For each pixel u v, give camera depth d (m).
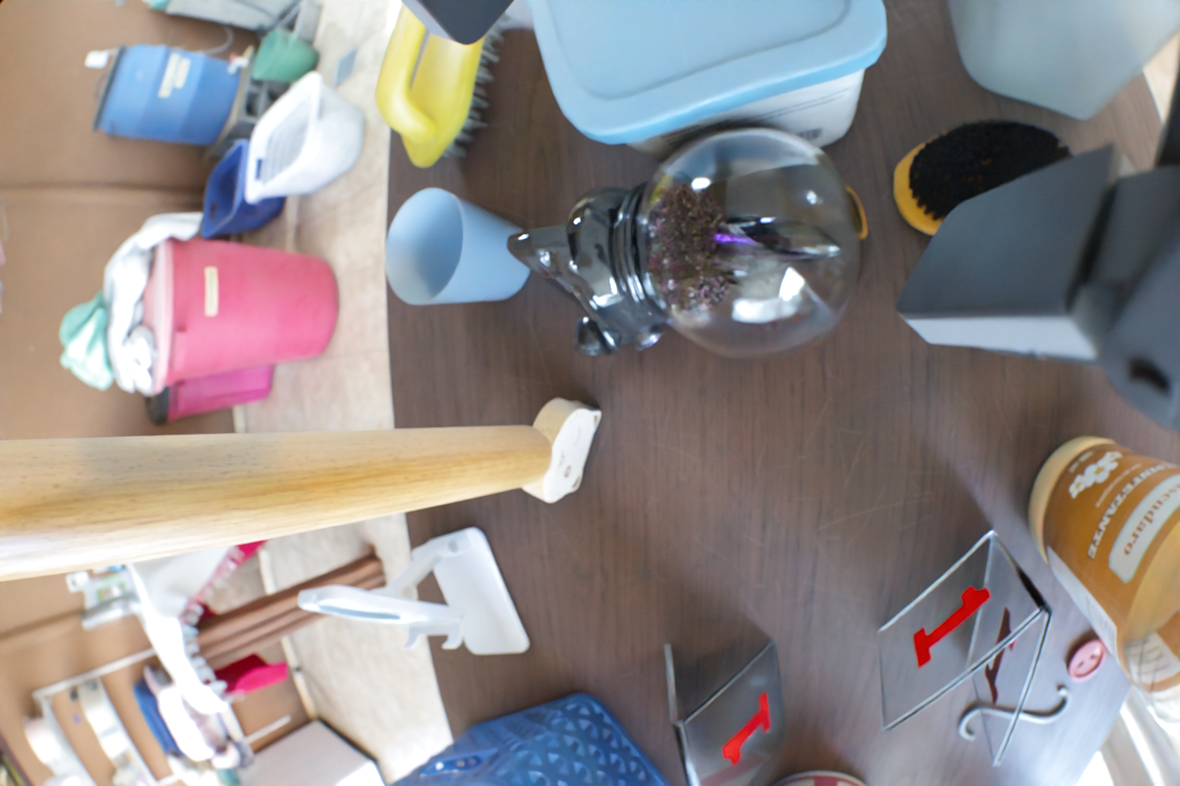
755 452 0.250
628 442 0.284
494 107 0.294
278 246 1.813
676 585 0.282
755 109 0.155
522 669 0.354
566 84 0.158
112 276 0.907
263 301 1.307
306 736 2.176
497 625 0.349
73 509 0.056
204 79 1.275
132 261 0.892
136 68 0.950
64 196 1.041
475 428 0.202
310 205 1.658
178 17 1.240
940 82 0.166
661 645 0.292
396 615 0.292
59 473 0.055
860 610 0.231
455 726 0.415
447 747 0.362
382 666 1.848
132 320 0.960
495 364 0.321
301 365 1.789
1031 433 0.176
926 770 0.212
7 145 0.639
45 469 0.052
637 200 0.188
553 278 0.207
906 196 0.178
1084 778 0.586
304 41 1.562
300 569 2.073
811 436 0.234
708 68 0.134
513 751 0.264
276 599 1.281
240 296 1.223
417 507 0.165
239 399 1.821
